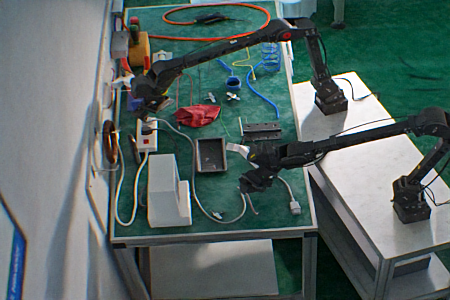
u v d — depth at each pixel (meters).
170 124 2.863
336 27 4.457
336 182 2.888
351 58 4.284
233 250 3.137
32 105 1.737
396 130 2.393
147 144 2.747
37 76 1.800
